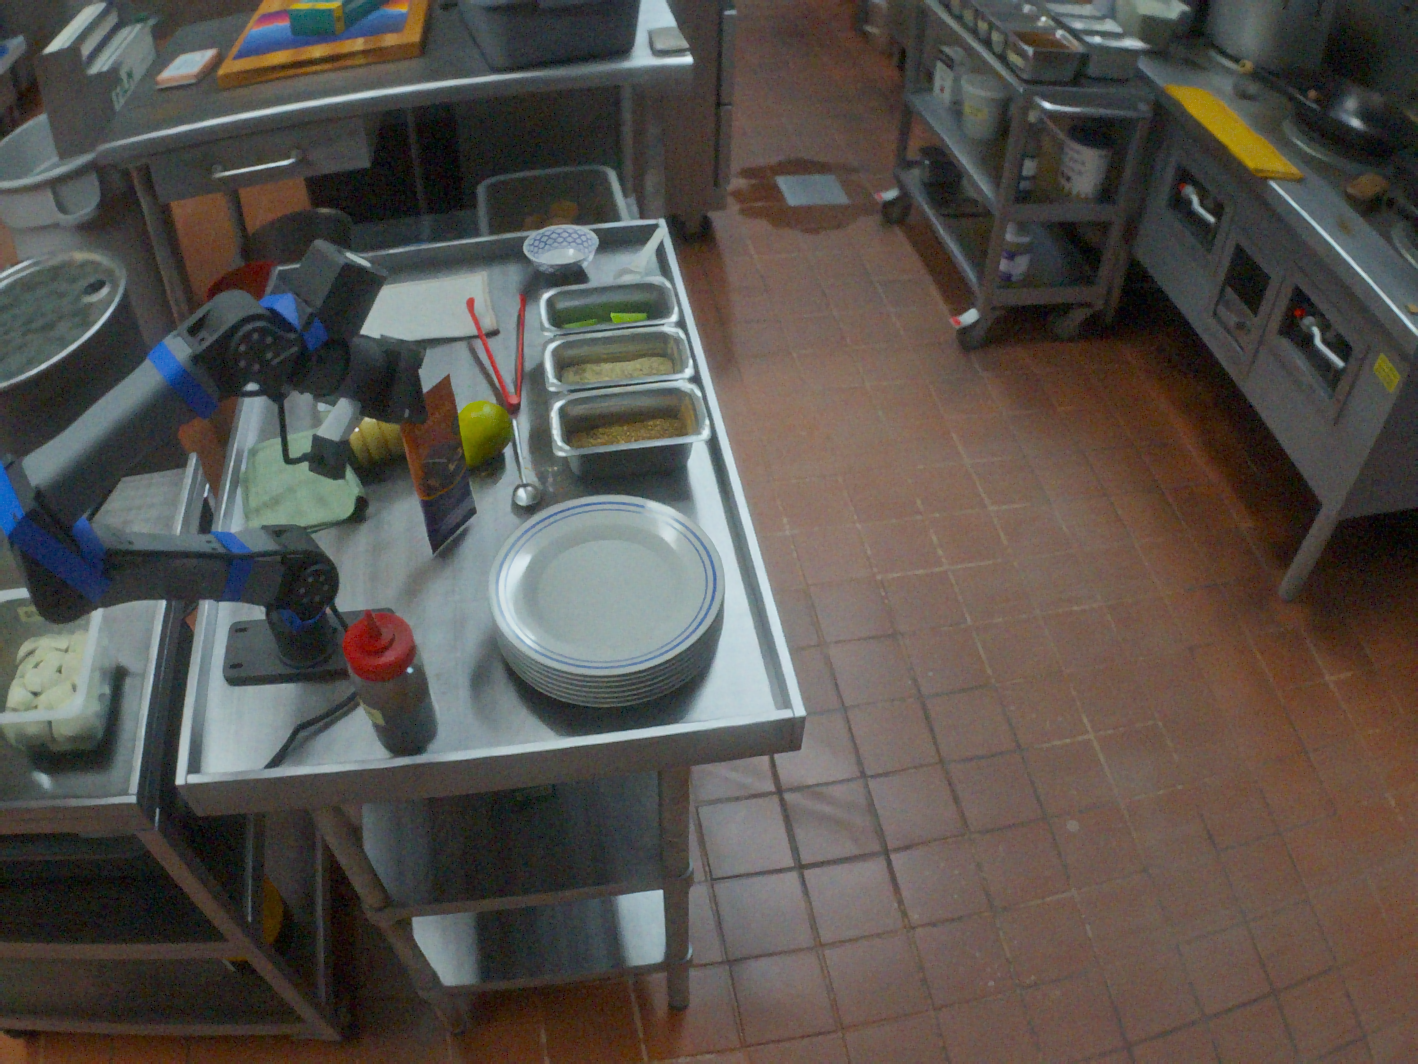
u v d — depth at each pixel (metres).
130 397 0.748
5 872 1.143
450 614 1.109
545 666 0.990
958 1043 1.601
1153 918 1.749
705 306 2.949
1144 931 1.732
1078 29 2.324
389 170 2.967
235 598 0.921
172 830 0.974
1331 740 2.003
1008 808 1.912
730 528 1.203
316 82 1.924
